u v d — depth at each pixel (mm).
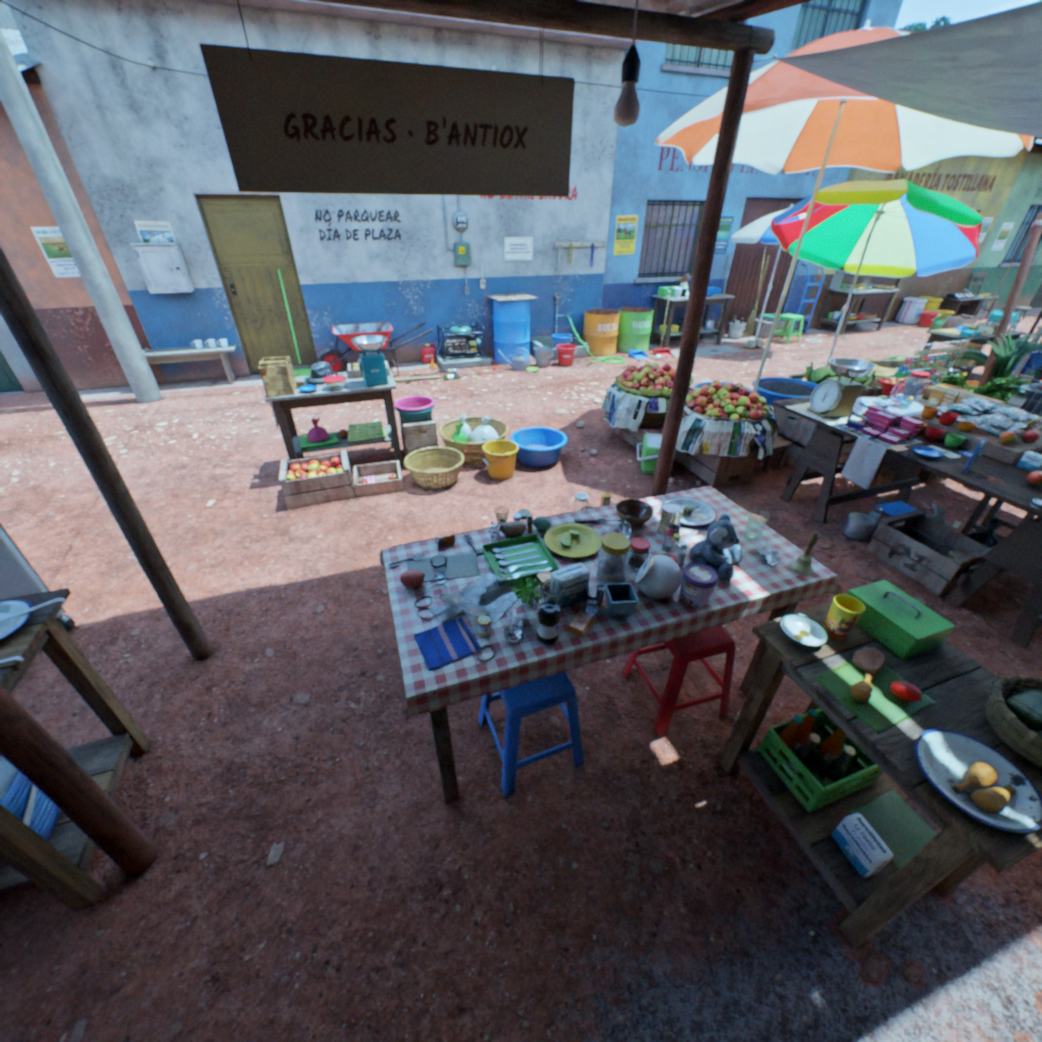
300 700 2085
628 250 7112
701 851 1597
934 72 1580
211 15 4574
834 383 3039
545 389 5842
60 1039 1230
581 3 1488
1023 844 964
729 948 1384
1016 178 8835
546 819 1678
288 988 1310
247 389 5832
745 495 3628
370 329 6377
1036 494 2260
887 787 1620
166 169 5025
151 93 4709
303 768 1833
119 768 1717
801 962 1358
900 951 1378
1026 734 1070
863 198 3718
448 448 3896
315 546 3063
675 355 7285
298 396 3438
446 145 1576
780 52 6400
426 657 1357
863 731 1175
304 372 6278
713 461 3645
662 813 1697
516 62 5527
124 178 4954
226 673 2214
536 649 1395
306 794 1751
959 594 2572
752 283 8208
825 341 8109
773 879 1529
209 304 5755
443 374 6392
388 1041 1228
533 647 1401
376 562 2921
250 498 3583
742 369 6619
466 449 3903
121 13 4391
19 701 2084
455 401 5468
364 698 2098
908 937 1407
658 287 7589
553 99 1608
